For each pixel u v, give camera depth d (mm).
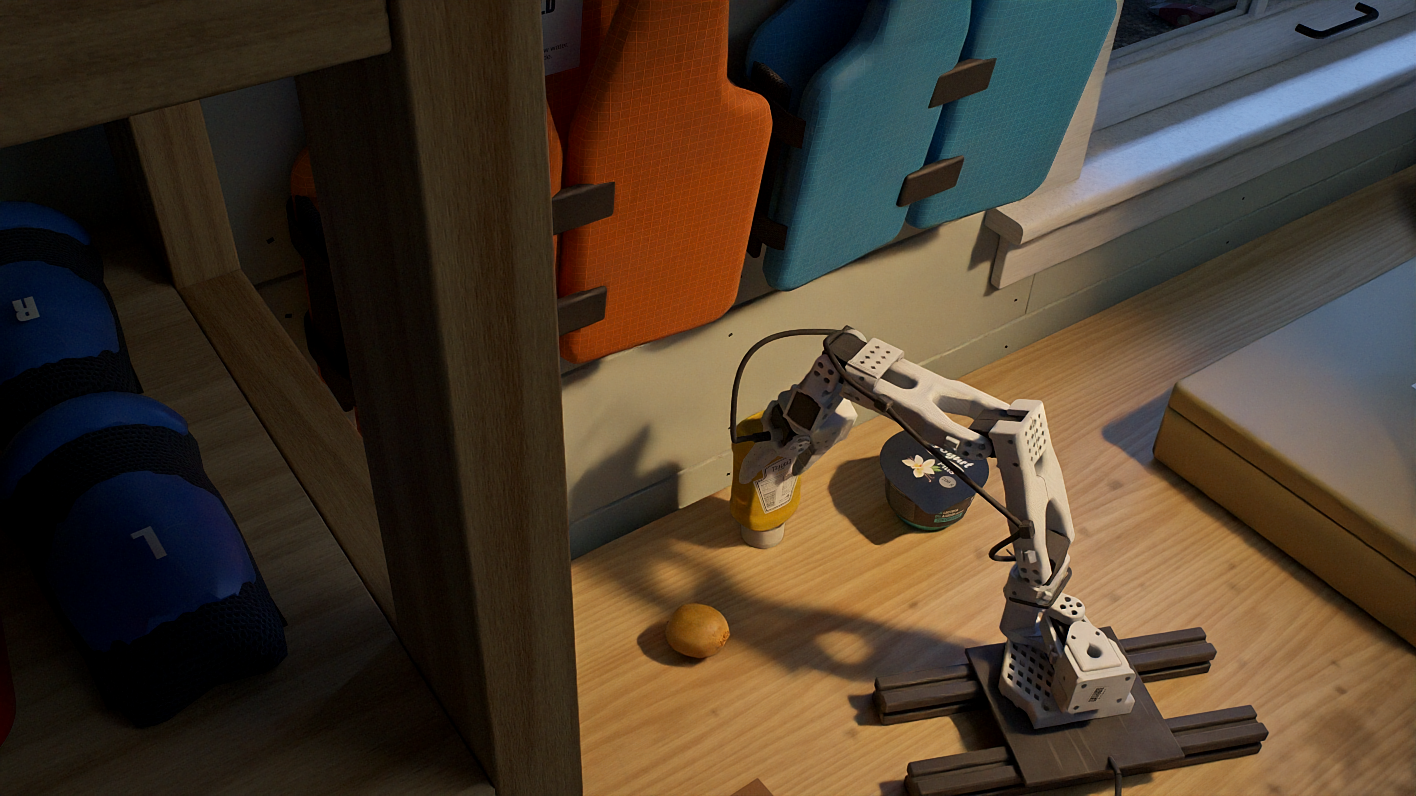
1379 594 1173
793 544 1250
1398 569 1147
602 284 944
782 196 1010
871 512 1286
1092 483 1326
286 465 626
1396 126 1806
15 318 636
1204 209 1617
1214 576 1233
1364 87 1574
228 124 815
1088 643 1029
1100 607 1199
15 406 614
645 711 1097
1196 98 1534
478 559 414
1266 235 1696
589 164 852
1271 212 1729
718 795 1037
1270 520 1248
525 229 349
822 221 1039
